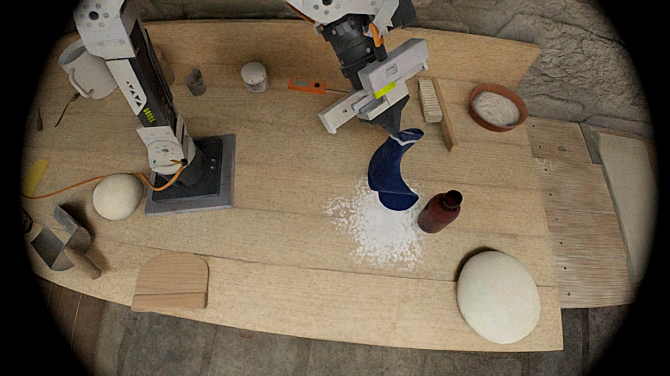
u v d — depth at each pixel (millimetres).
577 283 554
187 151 518
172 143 450
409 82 739
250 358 1189
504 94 697
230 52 728
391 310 490
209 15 661
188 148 525
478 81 732
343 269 522
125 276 511
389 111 410
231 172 595
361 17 333
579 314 1244
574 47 615
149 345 1196
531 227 557
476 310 442
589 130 740
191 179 556
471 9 591
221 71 761
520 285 449
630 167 681
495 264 471
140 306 469
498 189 597
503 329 426
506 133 665
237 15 663
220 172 591
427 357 1189
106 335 1201
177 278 503
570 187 660
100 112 704
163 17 675
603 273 560
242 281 512
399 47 328
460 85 736
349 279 514
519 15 575
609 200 642
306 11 294
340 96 716
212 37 686
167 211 554
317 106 701
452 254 534
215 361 1177
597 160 693
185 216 569
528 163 627
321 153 638
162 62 684
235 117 686
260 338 1227
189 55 745
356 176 611
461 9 596
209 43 704
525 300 438
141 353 1176
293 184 603
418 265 525
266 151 641
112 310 1258
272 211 577
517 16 579
